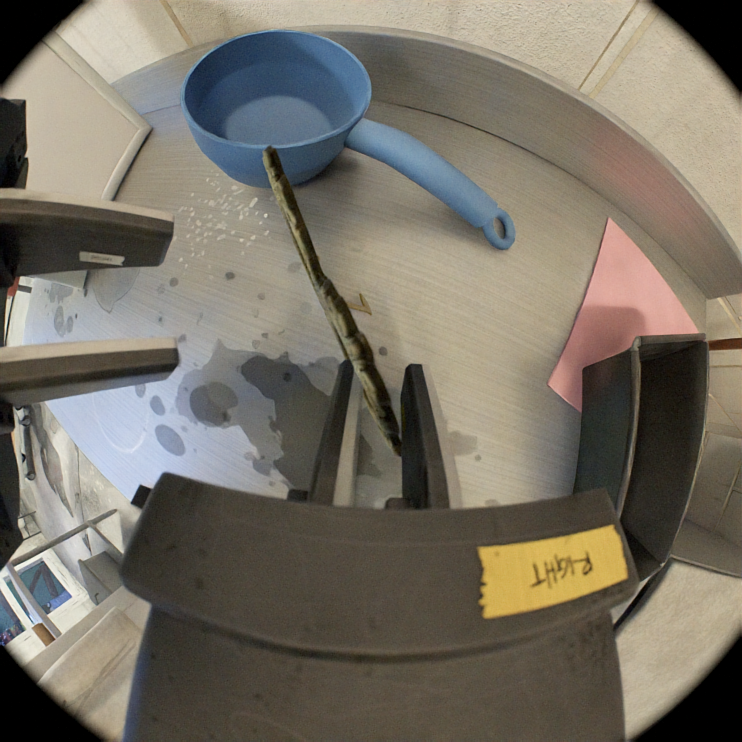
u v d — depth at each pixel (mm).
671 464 115
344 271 178
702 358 92
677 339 91
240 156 108
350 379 84
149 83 139
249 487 182
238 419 182
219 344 183
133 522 1057
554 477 168
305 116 162
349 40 109
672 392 121
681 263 151
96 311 194
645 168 102
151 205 191
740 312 119
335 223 179
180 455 186
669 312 156
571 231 167
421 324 175
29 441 1171
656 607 142
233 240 183
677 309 155
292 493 57
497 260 172
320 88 137
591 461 143
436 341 174
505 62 93
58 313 202
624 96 68
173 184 189
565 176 167
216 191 185
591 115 96
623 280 161
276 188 67
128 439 190
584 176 157
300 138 168
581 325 164
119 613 405
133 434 189
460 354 173
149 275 189
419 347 175
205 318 184
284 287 180
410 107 174
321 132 169
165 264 188
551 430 169
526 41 73
